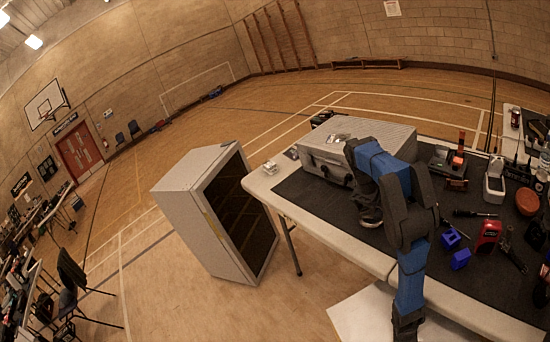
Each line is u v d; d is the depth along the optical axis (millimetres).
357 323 550
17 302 768
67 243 3202
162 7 7527
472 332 340
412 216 329
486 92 2521
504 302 284
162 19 7737
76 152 7146
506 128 757
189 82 9355
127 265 2129
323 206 876
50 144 6130
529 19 1326
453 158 749
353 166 572
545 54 1361
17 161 5018
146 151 6273
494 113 2020
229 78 10382
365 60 5530
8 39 2617
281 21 7275
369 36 5123
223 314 1389
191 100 9638
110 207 3762
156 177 4050
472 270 417
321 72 6671
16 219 5153
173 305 1546
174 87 9028
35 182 5847
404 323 397
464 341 336
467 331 353
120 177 5198
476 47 2918
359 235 701
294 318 1231
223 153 1350
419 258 343
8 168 4667
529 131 636
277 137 3537
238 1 8270
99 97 7161
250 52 9906
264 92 6698
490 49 2633
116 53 7061
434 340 395
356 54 5824
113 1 6092
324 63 7003
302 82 6224
